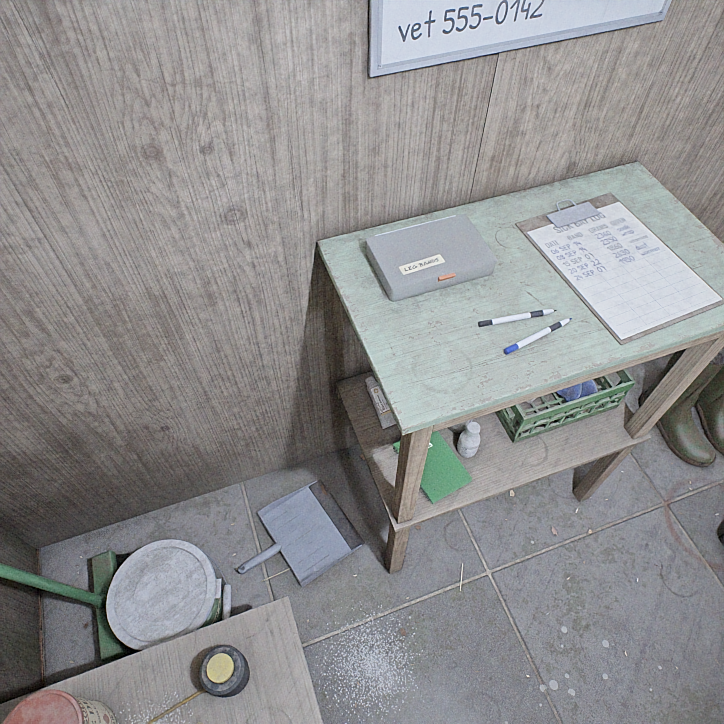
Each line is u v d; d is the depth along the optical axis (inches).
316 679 58.14
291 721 40.99
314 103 33.97
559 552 65.45
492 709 56.73
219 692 38.92
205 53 29.68
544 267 41.09
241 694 41.93
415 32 32.24
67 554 65.14
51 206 33.32
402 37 32.20
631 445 55.25
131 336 43.81
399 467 42.90
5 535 58.97
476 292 39.70
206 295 43.16
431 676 58.34
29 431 48.42
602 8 35.20
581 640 60.25
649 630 60.84
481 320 38.28
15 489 54.35
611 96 41.65
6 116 28.77
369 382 57.58
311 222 41.11
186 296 42.53
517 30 34.35
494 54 35.60
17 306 38.00
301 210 39.93
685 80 42.96
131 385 48.32
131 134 31.64
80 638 60.21
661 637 60.46
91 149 31.53
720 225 61.32
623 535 66.61
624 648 59.84
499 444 54.96
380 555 65.23
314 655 59.38
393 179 40.62
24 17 25.85
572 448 54.75
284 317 48.29
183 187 35.32
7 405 45.03
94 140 31.20
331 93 33.84
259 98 32.56
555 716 56.56
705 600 62.59
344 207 41.08
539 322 38.20
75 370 44.60
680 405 70.09
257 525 67.15
